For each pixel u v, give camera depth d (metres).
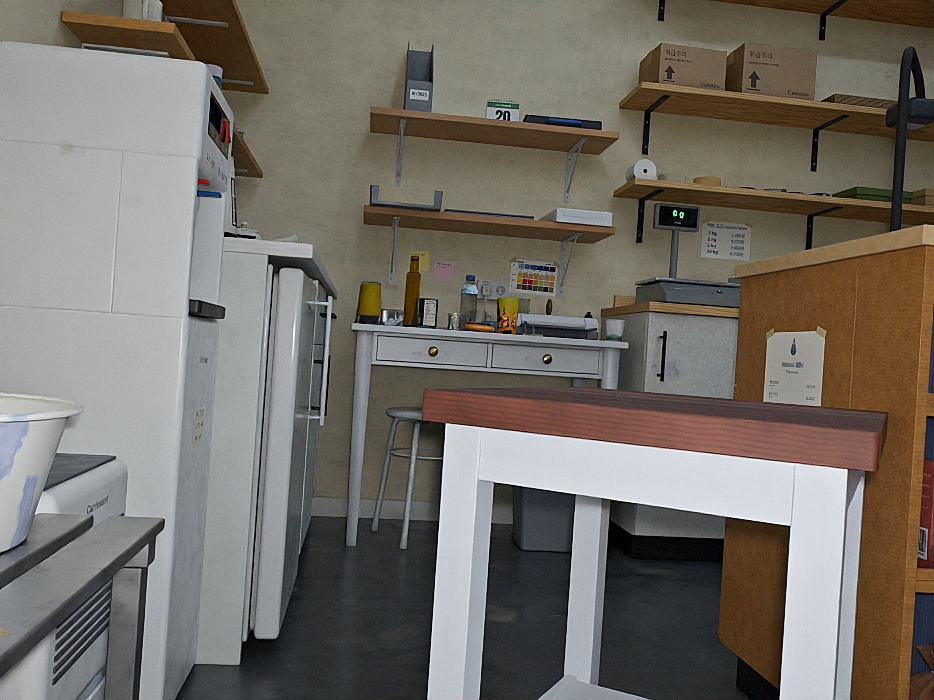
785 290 1.603
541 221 2.983
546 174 3.291
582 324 3.046
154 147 1.342
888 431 1.261
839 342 1.408
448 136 3.185
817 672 0.792
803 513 0.804
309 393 2.181
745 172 3.396
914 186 3.490
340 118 3.189
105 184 1.332
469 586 0.971
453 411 0.969
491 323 2.912
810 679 0.795
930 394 1.210
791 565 0.807
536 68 3.285
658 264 3.350
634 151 3.336
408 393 3.223
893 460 1.245
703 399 1.257
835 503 0.791
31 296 1.318
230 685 1.575
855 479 1.067
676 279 2.945
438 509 3.232
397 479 3.218
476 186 3.256
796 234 3.424
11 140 1.315
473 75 3.254
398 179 3.213
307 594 2.176
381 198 3.209
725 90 3.272
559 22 3.297
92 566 0.713
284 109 3.162
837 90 3.446
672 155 3.356
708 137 3.376
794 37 3.422
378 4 3.206
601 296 3.320
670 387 2.773
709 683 1.747
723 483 0.845
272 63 3.156
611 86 3.324
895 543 1.227
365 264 3.201
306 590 2.210
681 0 3.360
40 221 1.320
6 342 1.314
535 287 3.285
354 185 3.196
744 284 1.780
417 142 3.226
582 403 0.899
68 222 1.325
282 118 3.161
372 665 1.721
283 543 1.720
